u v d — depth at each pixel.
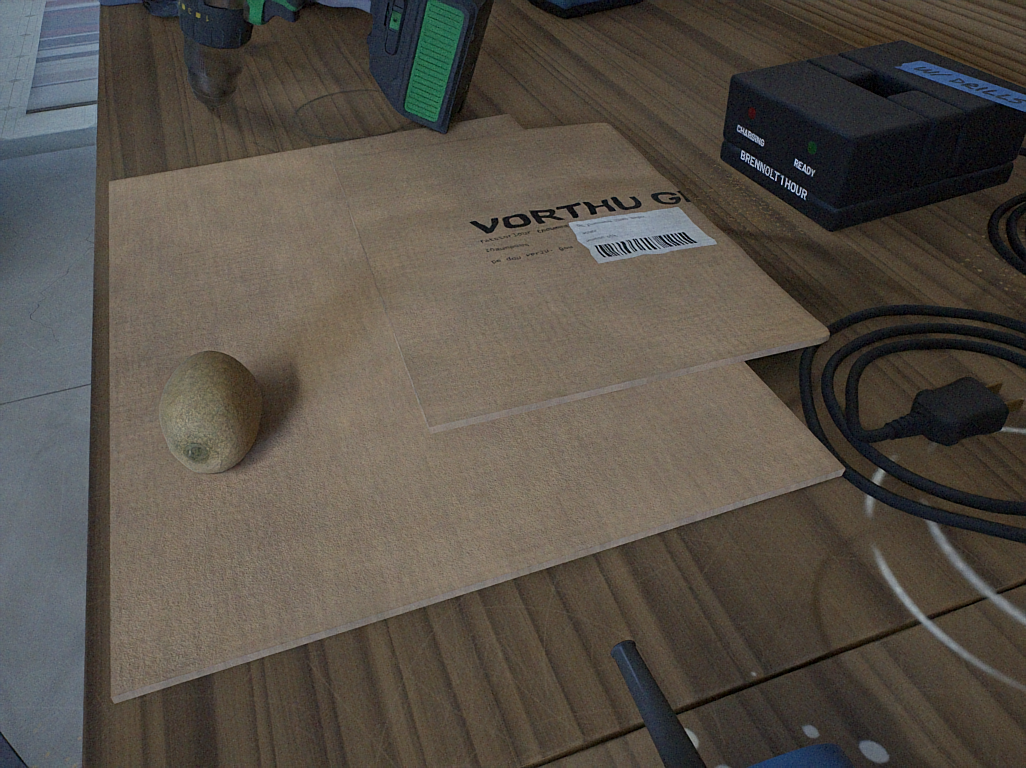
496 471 0.371
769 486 0.360
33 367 1.931
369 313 0.466
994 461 0.376
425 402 0.401
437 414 0.394
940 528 0.347
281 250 0.520
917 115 0.513
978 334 0.442
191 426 0.343
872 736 0.281
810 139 0.521
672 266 0.486
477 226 0.525
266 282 0.493
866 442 0.375
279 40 0.846
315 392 0.415
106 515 0.365
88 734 0.289
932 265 0.499
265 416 0.402
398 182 0.572
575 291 0.468
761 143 0.564
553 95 0.716
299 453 0.382
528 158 0.597
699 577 0.332
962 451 0.381
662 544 0.345
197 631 0.312
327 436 0.391
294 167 0.609
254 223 0.547
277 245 0.525
